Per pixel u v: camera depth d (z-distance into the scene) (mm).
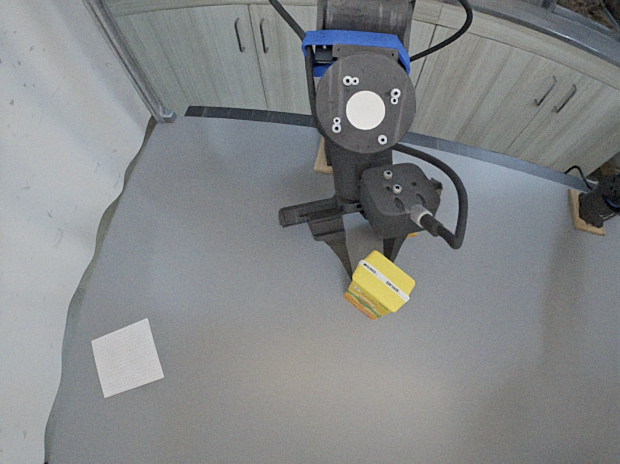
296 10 771
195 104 1261
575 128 891
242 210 434
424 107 1051
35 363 308
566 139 958
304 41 189
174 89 1175
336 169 258
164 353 368
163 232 426
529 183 446
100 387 349
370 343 370
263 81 1084
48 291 344
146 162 471
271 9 777
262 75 1054
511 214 426
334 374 358
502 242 411
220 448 327
